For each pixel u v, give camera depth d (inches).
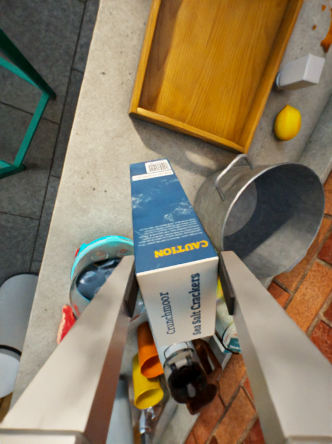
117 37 14.70
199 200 19.86
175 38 15.50
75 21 40.46
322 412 2.07
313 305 19.62
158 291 4.73
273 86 19.25
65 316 20.69
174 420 32.53
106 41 14.58
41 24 39.13
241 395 24.21
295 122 19.05
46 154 46.54
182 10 15.04
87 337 3.05
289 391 2.25
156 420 32.34
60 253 18.74
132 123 16.90
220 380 27.45
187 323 5.86
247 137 18.93
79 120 15.70
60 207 17.40
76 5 39.72
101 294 3.81
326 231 20.22
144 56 14.11
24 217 49.58
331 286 18.70
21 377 22.01
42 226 51.50
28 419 2.24
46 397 2.41
